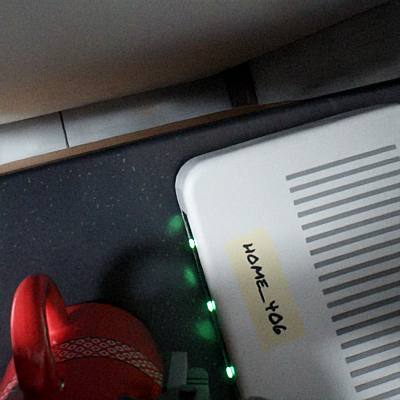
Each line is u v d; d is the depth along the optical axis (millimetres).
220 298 217
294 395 217
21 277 239
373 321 223
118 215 246
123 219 246
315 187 224
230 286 217
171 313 247
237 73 761
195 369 167
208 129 255
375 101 266
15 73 254
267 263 219
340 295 223
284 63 616
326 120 242
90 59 266
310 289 221
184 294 248
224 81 824
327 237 223
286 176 223
